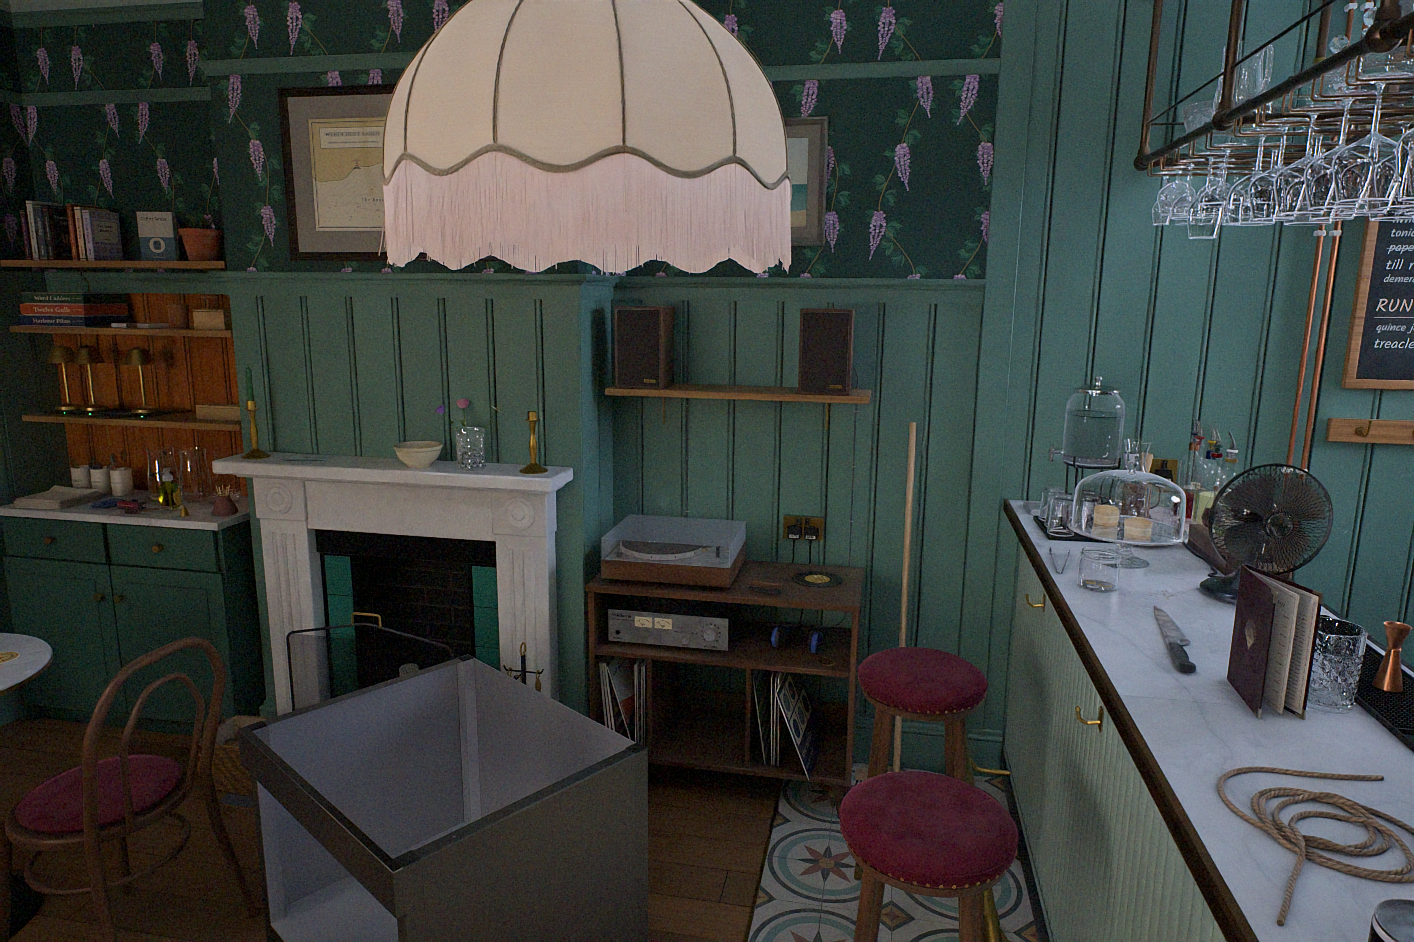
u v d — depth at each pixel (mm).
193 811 3006
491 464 3041
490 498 3014
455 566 3484
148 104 3447
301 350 3126
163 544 3306
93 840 2080
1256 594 1537
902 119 2932
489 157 1232
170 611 3350
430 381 3053
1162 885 1471
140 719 3542
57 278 3643
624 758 2084
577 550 3064
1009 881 2693
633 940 2192
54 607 3453
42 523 3396
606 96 1220
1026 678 2860
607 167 1227
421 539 3139
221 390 3620
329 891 2419
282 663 3298
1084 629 1895
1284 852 1140
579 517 3040
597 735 2261
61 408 3561
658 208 1257
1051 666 2462
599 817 2047
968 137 2903
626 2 1287
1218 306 2854
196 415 3557
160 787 2290
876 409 3124
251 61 2934
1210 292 2851
